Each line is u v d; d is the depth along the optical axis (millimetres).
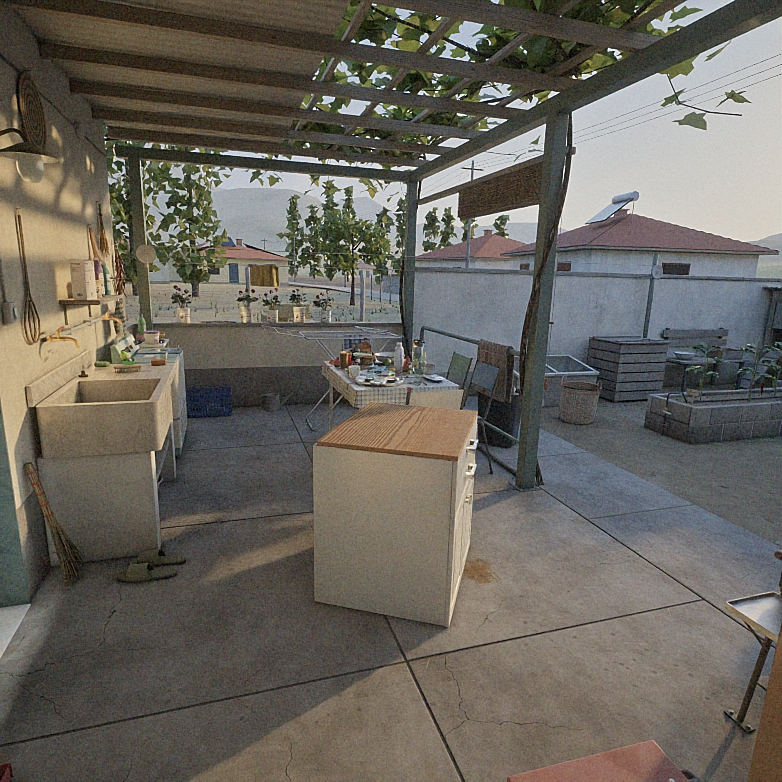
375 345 6178
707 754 1692
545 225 3373
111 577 2571
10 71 2420
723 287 7581
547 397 6215
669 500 3654
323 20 2530
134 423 2598
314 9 2434
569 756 1671
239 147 4890
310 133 4477
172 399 4043
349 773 1595
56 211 3011
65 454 2534
